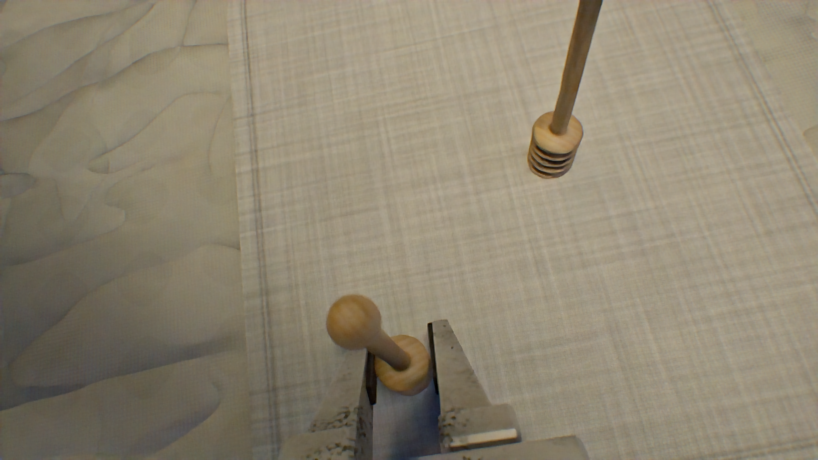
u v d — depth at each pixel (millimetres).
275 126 265
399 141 252
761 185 223
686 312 208
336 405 163
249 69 280
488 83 258
